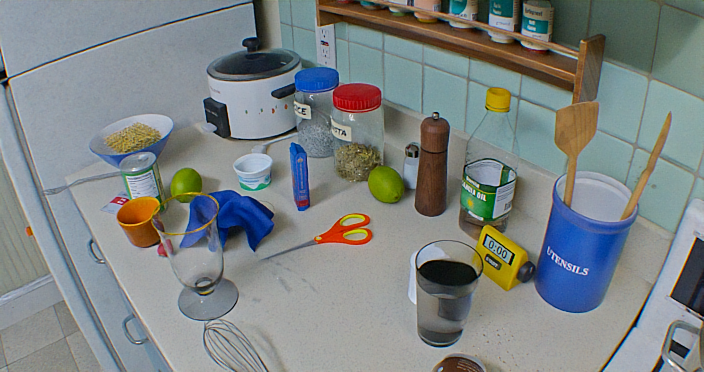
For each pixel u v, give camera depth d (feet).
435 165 2.572
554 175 2.488
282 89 3.344
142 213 2.714
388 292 2.275
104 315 4.147
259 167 3.187
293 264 2.473
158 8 3.391
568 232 1.889
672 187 1.935
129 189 2.732
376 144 3.188
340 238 2.585
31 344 5.655
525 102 2.493
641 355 1.880
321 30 3.624
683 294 1.745
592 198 2.109
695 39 1.585
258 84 3.296
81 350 5.629
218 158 3.428
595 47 1.906
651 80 1.846
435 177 2.608
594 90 2.067
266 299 2.275
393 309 2.182
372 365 1.927
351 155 3.125
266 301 2.264
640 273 2.172
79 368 5.377
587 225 1.792
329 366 1.935
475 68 2.677
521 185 2.656
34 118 3.095
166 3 3.414
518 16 2.224
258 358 1.909
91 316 4.074
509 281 2.179
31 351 5.551
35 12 2.787
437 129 2.463
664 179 1.961
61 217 3.535
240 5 3.840
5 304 5.776
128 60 3.416
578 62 1.904
